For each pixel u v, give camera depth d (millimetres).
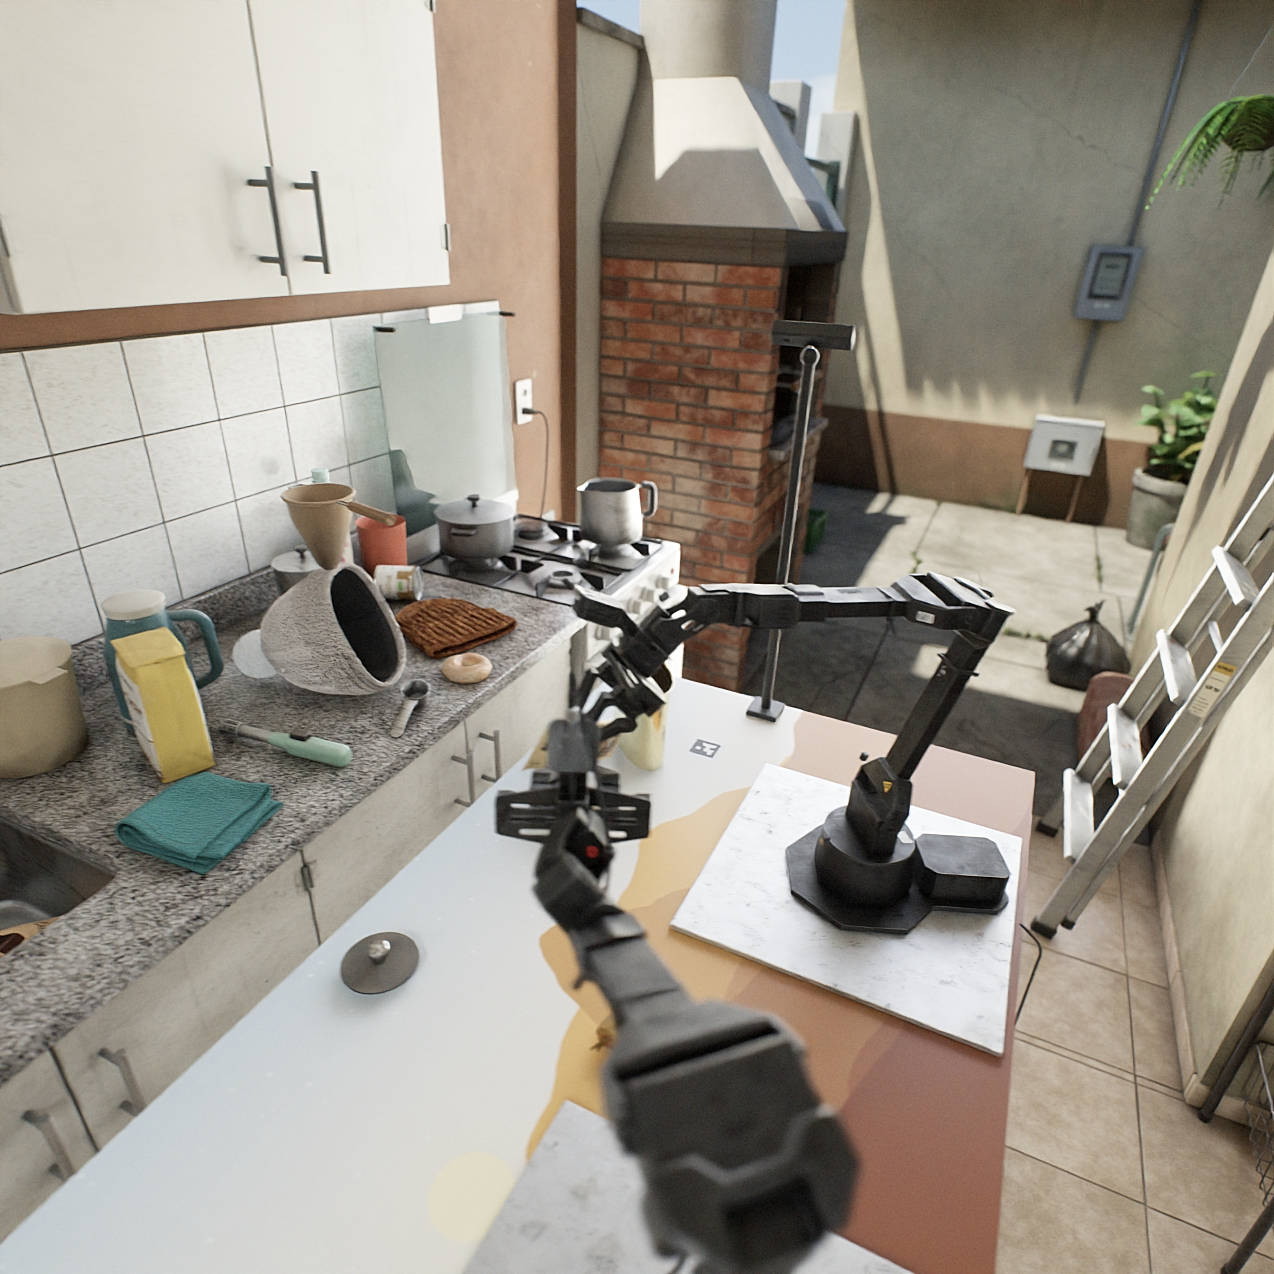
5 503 1212
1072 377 4962
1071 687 3302
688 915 1084
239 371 1517
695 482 2786
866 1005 979
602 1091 410
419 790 1383
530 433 2479
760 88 2648
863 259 5194
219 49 1046
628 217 2530
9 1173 857
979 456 5355
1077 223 4650
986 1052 929
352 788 1172
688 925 1068
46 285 928
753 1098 388
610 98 2460
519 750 1678
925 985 996
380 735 1294
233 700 1370
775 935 1058
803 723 1535
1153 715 2852
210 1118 830
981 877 1093
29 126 878
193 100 1030
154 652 1109
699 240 2459
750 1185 356
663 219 2486
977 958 1036
